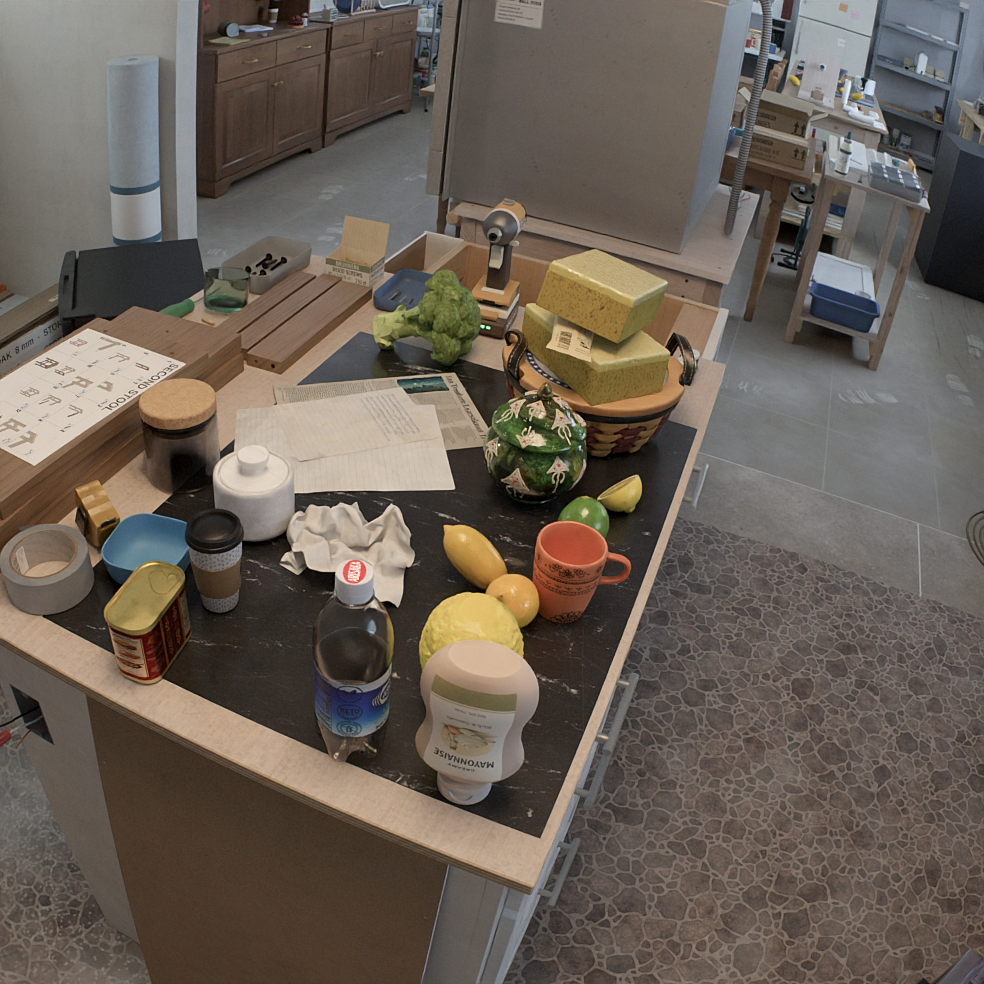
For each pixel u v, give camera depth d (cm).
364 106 588.2
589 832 182.8
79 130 299.4
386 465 124.0
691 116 180.3
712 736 206.9
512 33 184.5
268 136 491.8
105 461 113.6
